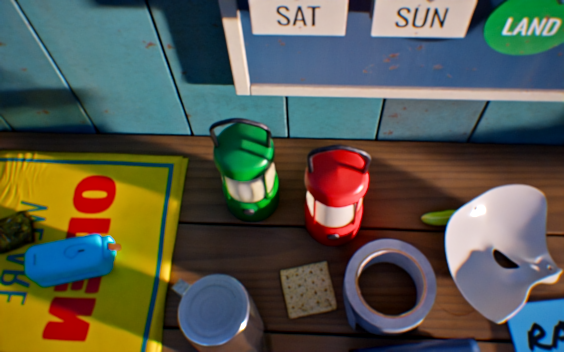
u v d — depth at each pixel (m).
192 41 0.657
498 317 0.672
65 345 0.706
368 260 0.717
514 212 0.758
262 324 0.687
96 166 0.820
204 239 0.769
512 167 0.804
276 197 0.759
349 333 0.708
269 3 0.523
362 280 0.737
